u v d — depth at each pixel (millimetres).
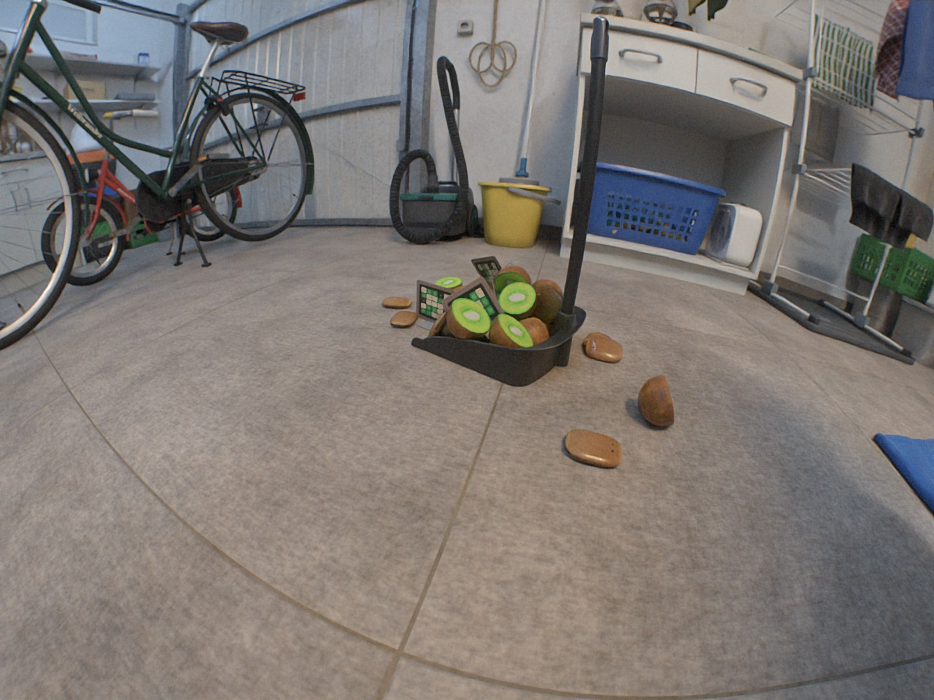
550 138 1288
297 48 1264
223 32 627
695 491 231
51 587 77
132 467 194
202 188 868
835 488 202
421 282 500
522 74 1166
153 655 81
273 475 227
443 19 1090
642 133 1143
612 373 408
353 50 1236
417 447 275
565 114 1214
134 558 127
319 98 1411
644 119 1094
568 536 202
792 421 311
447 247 1146
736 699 81
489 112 1296
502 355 355
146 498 173
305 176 1382
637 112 1026
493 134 1346
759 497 214
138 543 138
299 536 184
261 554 166
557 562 184
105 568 110
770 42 691
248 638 114
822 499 194
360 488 230
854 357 545
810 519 179
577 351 459
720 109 718
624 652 125
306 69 1329
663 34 594
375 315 536
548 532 205
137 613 97
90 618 78
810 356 517
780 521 186
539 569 179
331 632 131
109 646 72
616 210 1010
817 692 64
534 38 1060
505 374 366
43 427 187
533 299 434
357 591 158
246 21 1181
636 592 159
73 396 250
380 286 684
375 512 212
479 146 1391
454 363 409
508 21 1039
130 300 597
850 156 770
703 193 869
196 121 741
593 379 392
